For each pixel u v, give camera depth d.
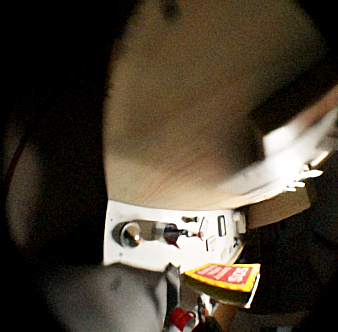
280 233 1.794
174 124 0.057
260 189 0.139
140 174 0.111
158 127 0.058
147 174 0.112
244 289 0.130
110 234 0.217
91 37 0.938
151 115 0.051
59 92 0.510
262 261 1.714
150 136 0.064
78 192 0.633
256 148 0.078
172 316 0.168
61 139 0.562
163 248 0.319
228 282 0.193
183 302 0.239
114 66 0.896
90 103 0.959
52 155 0.445
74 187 0.610
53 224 0.303
